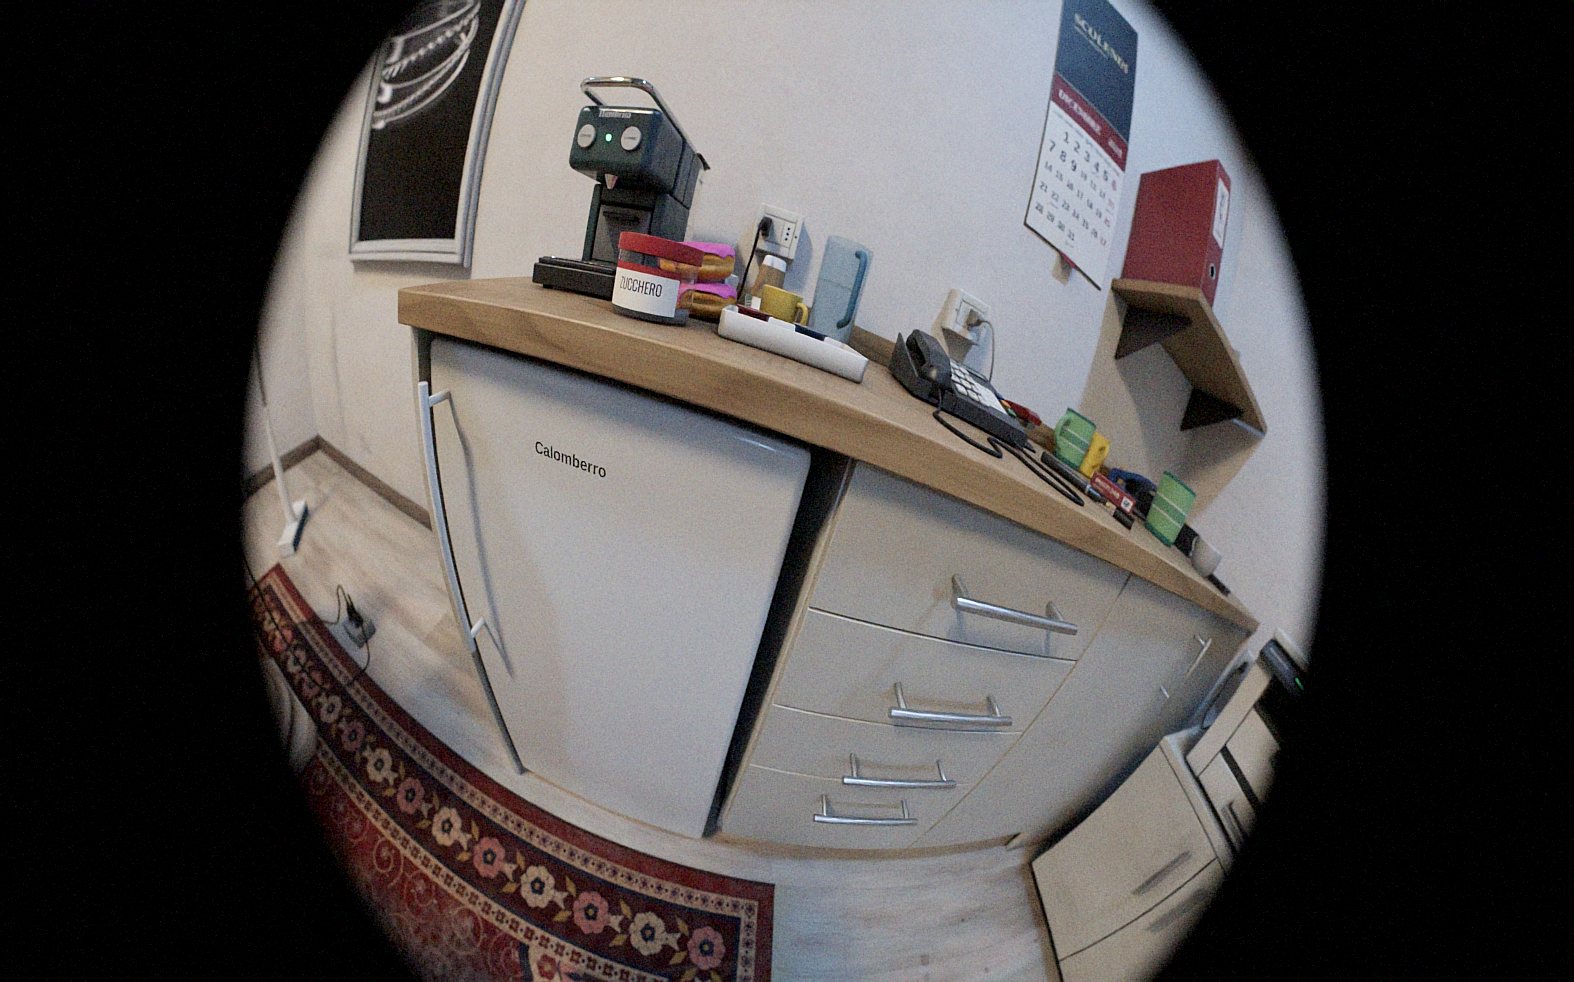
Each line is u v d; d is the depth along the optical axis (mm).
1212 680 501
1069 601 350
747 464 307
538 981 287
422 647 680
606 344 244
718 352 266
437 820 405
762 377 253
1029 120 528
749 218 671
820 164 623
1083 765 538
